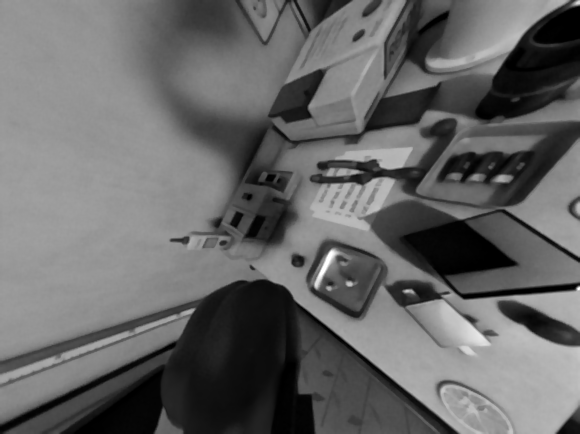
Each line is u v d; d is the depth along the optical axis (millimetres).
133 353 411
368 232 233
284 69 360
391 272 204
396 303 193
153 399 67
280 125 326
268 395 57
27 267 220
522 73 133
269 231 338
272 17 291
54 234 224
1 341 233
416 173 203
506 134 167
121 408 56
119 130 224
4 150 172
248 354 63
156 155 266
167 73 233
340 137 309
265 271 340
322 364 589
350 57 219
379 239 222
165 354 456
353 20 227
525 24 174
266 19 285
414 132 230
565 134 143
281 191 332
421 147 219
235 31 267
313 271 271
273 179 314
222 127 321
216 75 276
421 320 157
